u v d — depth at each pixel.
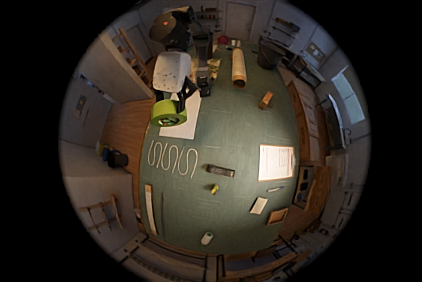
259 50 0.507
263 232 0.350
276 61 0.506
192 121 0.525
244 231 0.367
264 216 0.388
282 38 0.991
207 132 0.510
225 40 0.736
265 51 0.457
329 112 1.266
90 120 0.838
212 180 0.454
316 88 1.681
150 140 0.504
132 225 0.787
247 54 0.724
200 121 0.525
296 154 0.471
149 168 0.465
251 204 0.416
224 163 0.473
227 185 0.447
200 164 0.473
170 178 0.455
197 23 0.107
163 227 0.366
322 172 0.624
